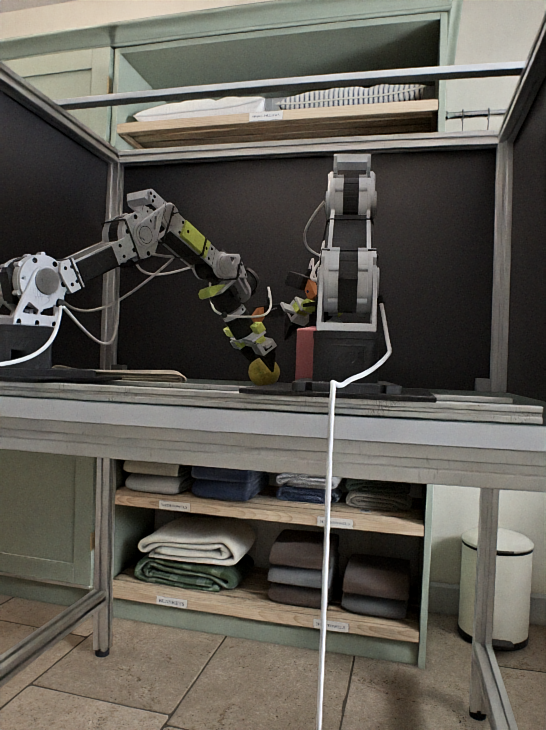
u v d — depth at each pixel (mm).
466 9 2181
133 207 1073
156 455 703
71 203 1604
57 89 2090
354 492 1996
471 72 1227
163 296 1784
